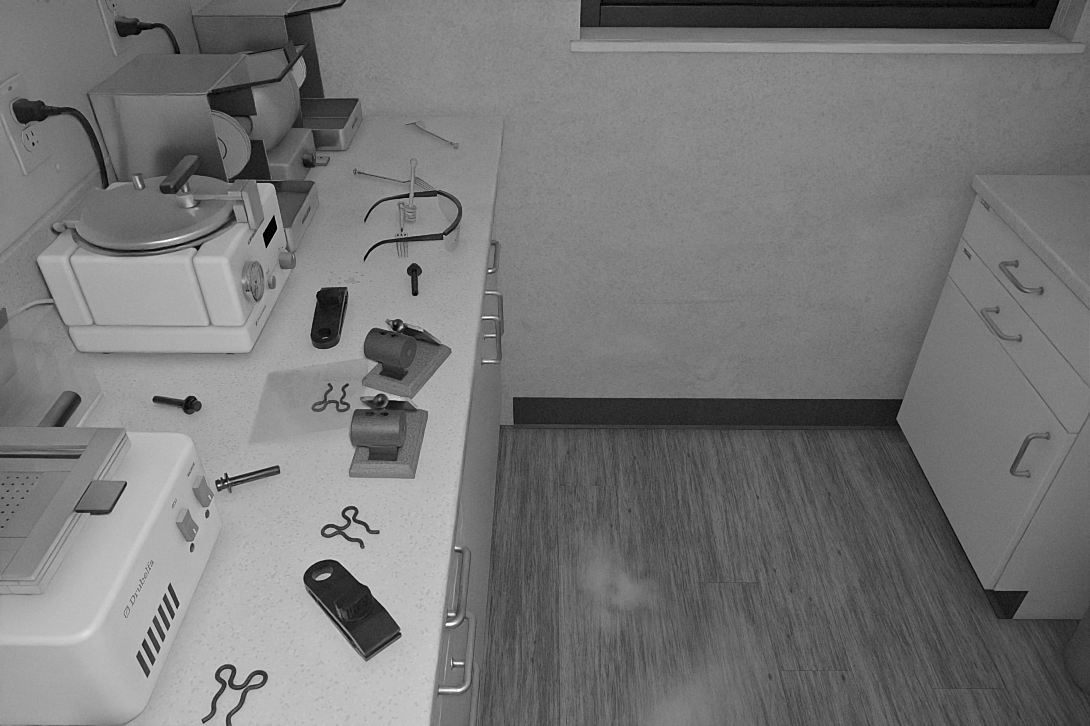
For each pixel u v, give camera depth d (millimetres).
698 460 2157
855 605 1793
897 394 2195
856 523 1983
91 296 961
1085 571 1665
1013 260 1605
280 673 676
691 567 1875
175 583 688
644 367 2142
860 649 1705
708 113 1723
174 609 686
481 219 1330
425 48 1643
